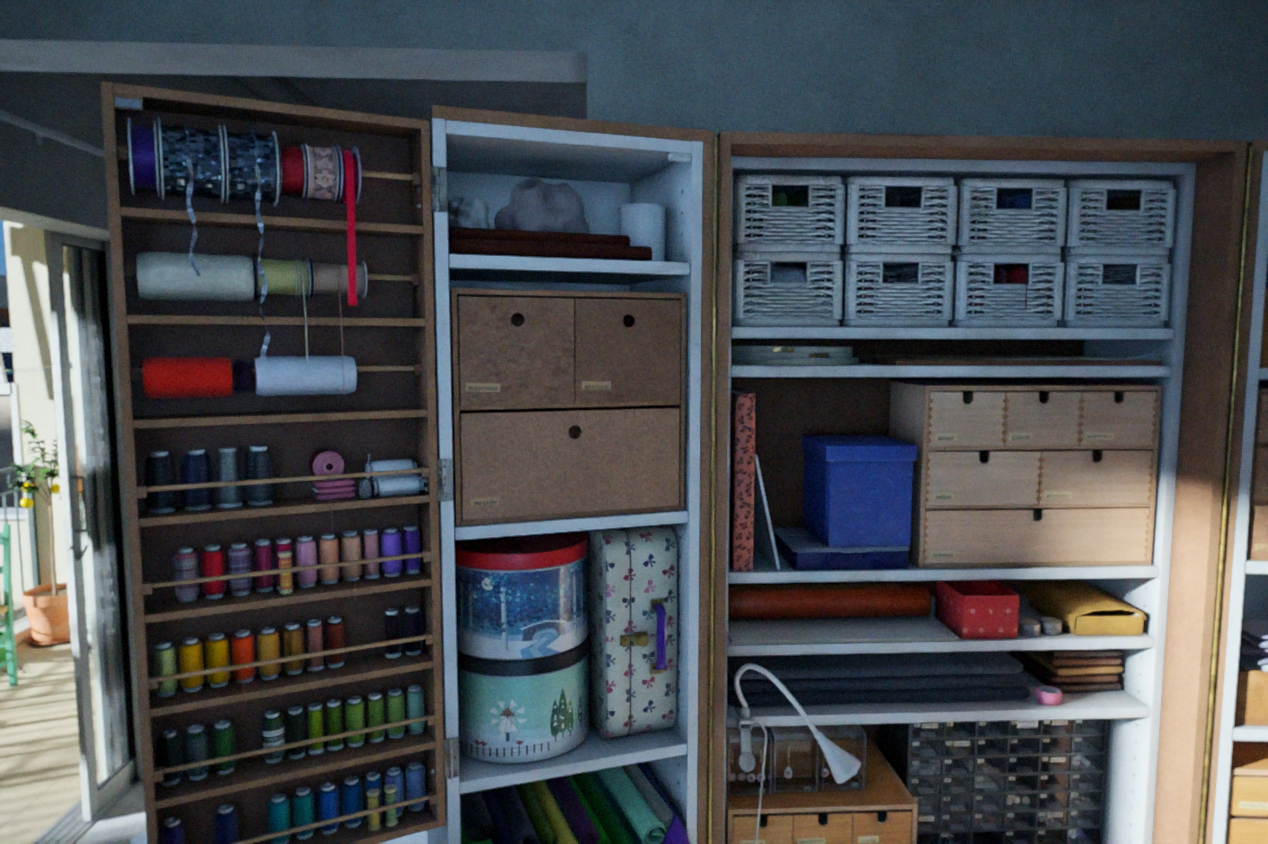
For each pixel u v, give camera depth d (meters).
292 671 1.210
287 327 1.192
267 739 1.199
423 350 1.229
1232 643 1.473
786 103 1.809
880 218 1.464
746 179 1.446
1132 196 1.508
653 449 1.361
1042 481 1.535
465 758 1.373
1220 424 1.435
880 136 1.353
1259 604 1.742
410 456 1.287
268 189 1.094
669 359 1.356
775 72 1.801
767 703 1.567
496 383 1.266
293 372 1.147
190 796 1.125
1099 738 1.720
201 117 1.121
